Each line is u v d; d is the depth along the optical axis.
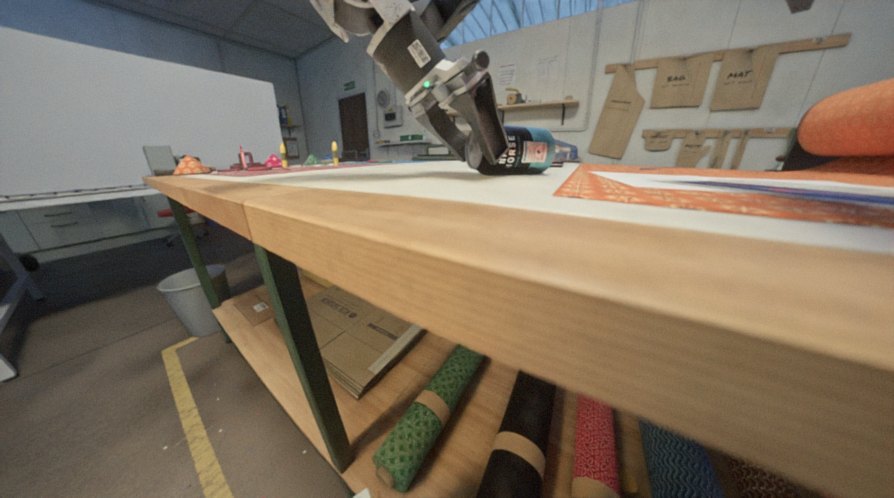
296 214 0.100
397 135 3.452
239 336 0.891
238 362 1.021
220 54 3.323
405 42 0.178
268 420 0.782
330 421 0.433
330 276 0.095
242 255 2.257
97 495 0.553
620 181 0.209
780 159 0.639
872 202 0.113
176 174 0.648
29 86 0.805
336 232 0.082
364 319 0.958
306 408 0.627
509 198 0.124
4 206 0.804
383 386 0.706
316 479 0.627
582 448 0.470
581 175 0.277
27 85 0.801
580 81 2.079
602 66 1.953
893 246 0.054
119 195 1.079
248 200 0.137
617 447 0.521
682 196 0.131
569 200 0.120
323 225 0.086
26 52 0.786
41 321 1.229
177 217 0.899
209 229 3.185
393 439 0.480
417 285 0.067
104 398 0.814
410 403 0.653
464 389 0.645
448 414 0.567
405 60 0.186
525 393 0.568
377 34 0.175
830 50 1.268
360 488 0.460
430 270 0.062
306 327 0.364
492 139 0.231
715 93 1.598
